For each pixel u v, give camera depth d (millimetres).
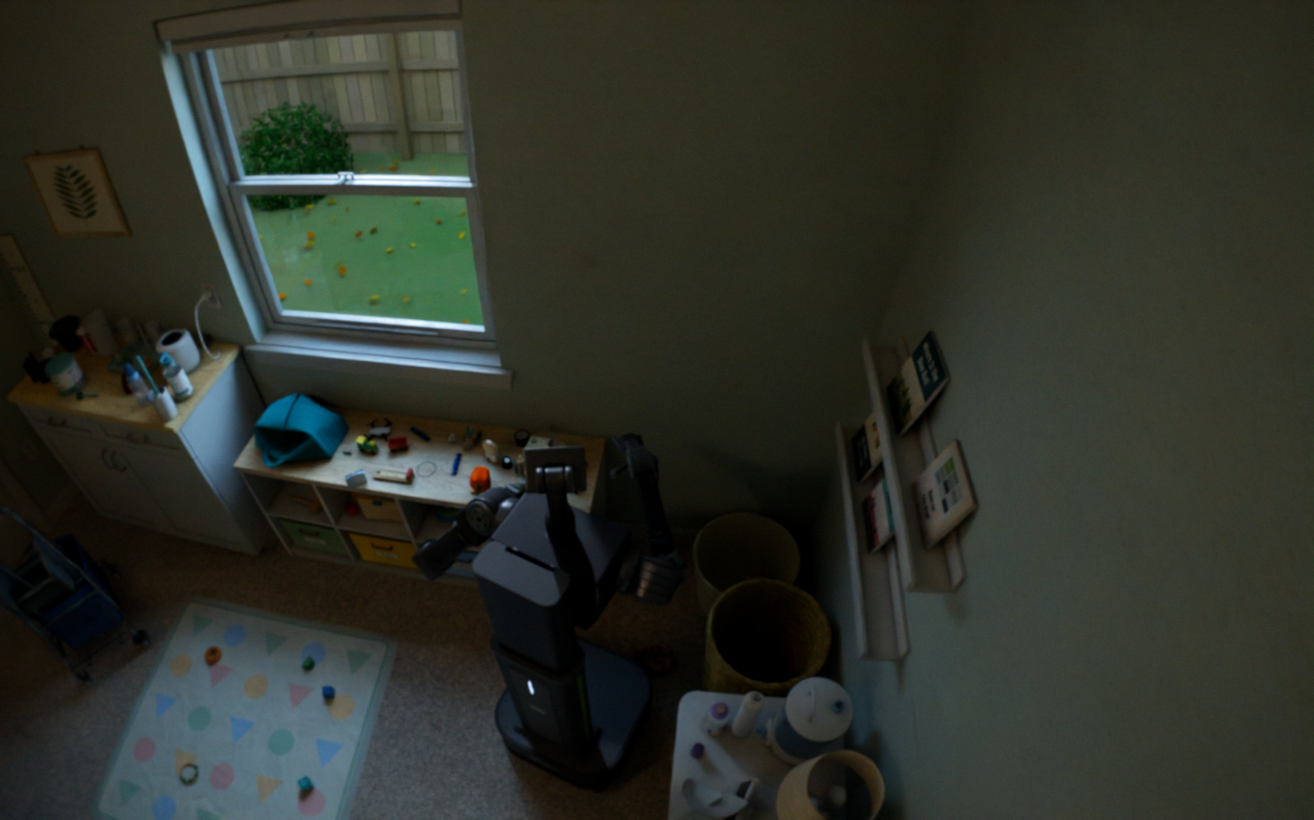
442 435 2330
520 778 1999
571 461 1278
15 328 2226
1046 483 909
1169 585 596
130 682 2033
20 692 1879
